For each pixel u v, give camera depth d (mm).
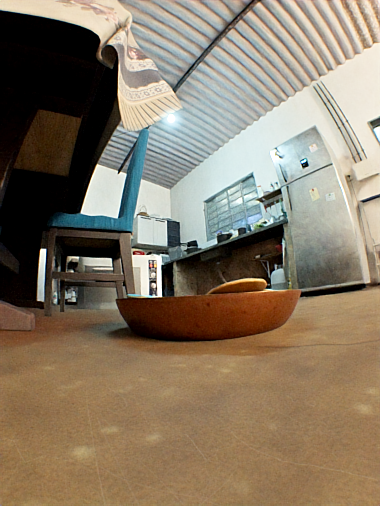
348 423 57
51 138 624
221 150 4203
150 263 2088
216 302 290
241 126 3539
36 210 1343
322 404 80
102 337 350
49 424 70
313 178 1794
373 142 1681
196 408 102
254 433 70
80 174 1016
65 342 278
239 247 3555
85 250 1231
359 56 1531
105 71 464
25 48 264
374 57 1358
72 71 434
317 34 1507
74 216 845
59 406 90
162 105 373
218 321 296
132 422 85
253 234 2843
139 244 4709
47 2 154
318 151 1727
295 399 94
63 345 256
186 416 93
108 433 72
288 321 424
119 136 3911
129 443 66
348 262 1481
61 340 289
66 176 891
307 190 1858
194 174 5014
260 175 3302
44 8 153
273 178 3072
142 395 121
